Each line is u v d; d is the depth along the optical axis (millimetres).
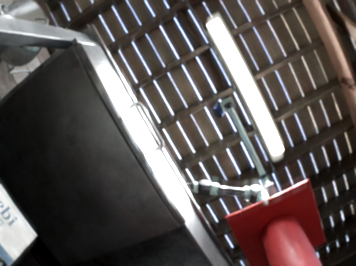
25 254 846
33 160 678
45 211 718
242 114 2296
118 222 698
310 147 2103
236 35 2106
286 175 2394
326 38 1759
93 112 627
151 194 666
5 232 271
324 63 2099
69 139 650
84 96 619
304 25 2040
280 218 843
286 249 685
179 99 2314
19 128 659
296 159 2112
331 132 2107
